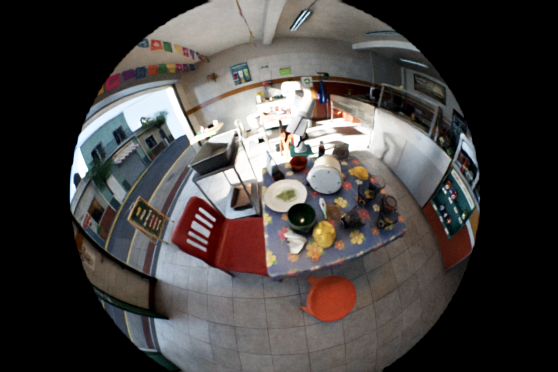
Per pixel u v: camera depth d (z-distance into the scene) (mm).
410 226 906
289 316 742
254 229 913
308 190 654
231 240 903
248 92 2786
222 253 833
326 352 387
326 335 532
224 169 907
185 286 1005
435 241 580
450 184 341
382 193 529
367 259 905
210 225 1573
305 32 1116
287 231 527
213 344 511
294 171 779
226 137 1201
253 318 762
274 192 685
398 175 1398
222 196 1914
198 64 1716
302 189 647
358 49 1280
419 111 1616
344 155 743
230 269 735
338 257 404
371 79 2170
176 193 2368
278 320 728
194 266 1188
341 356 294
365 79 2243
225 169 909
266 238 524
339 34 876
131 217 970
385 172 1548
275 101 2785
